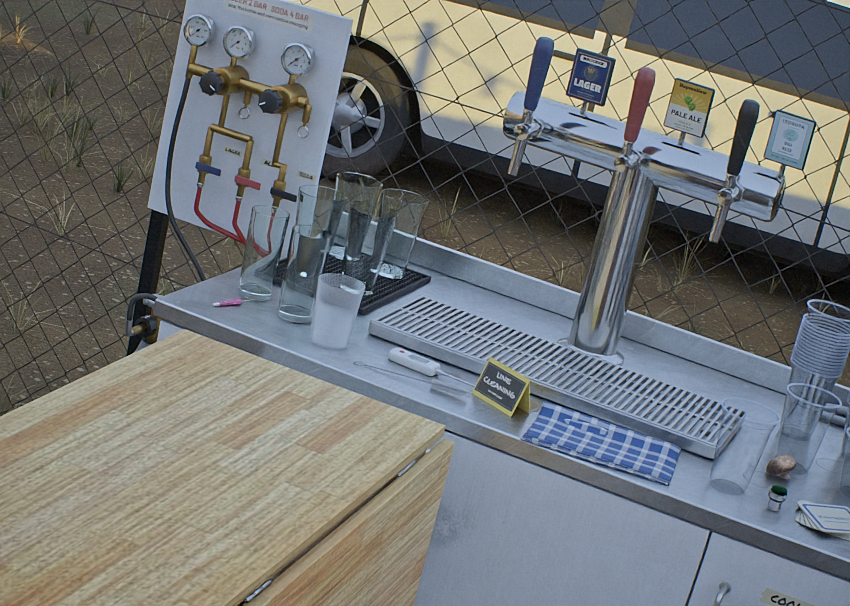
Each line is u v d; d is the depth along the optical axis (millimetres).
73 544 1724
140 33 9127
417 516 2234
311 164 3010
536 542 2394
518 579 2419
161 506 1861
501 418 2424
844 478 2496
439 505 2449
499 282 3018
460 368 2591
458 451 2417
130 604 1633
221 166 3091
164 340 2364
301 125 3002
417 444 2211
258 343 2516
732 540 2265
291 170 3030
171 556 1753
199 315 2554
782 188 2596
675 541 2302
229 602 1691
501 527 2413
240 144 3064
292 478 2018
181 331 2415
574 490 2352
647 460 2375
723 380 2832
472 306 2913
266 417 2182
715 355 2873
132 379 2198
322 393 2310
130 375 2210
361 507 2086
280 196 2986
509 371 2462
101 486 1872
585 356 2716
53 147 6511
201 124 3091
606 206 2708
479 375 2580
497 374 2474
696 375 2825
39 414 2019
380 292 2852
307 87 2981
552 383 2607
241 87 2991
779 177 2584
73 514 1789
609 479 2319
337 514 1952
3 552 1668
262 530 1864
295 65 2952
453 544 2453
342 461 2101
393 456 2154
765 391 2825
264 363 2369
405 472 2161
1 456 1881
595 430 2436
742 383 2840
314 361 2481
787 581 2242
